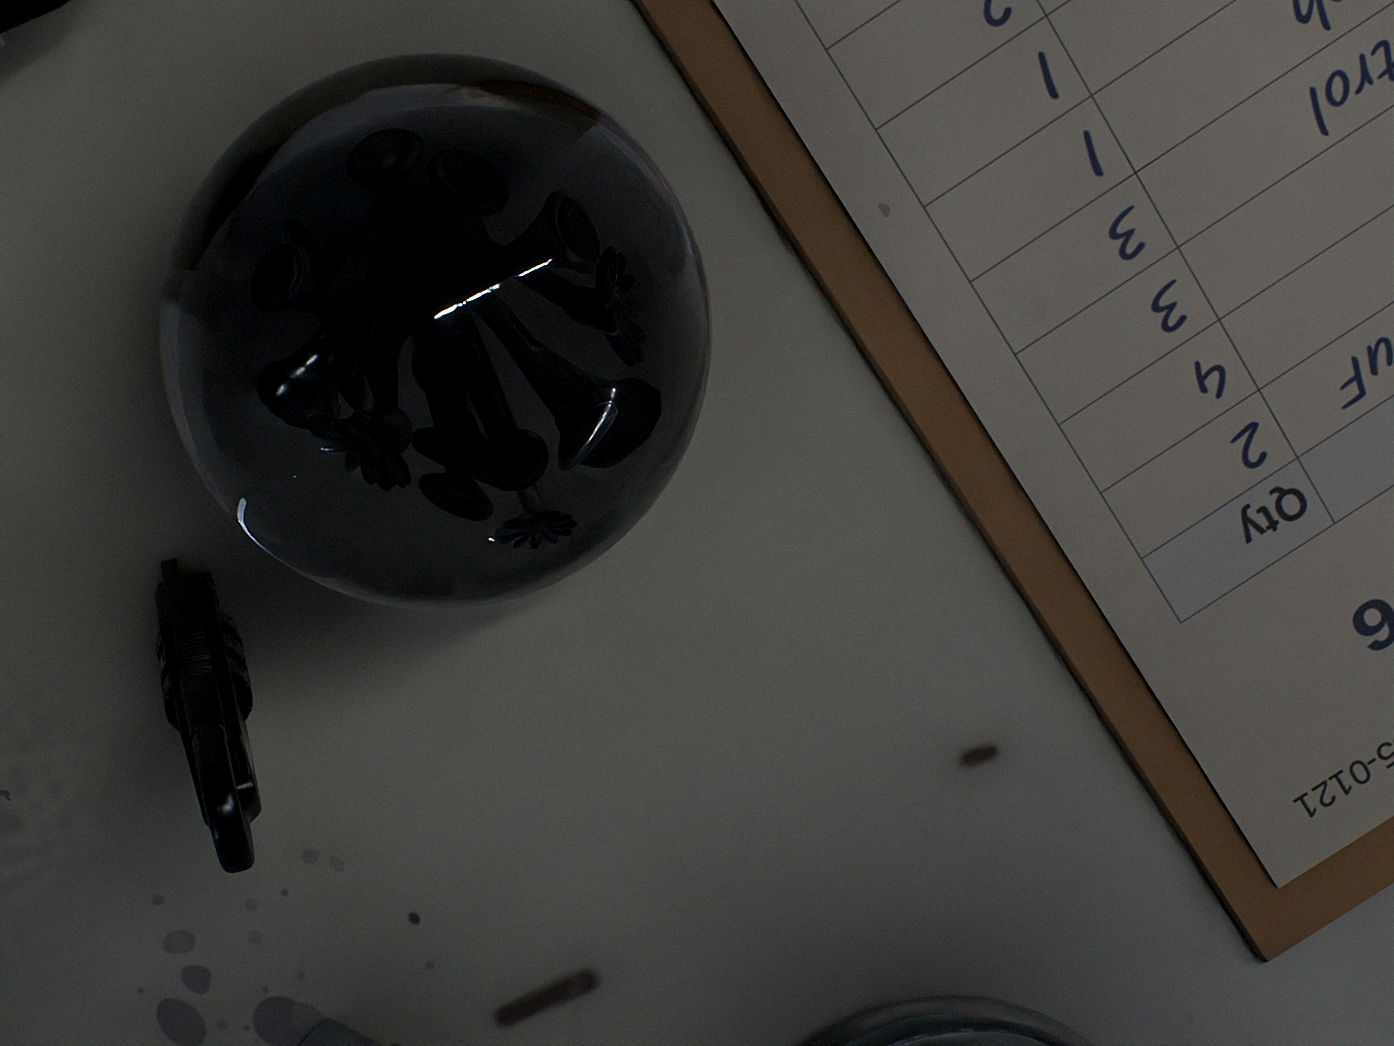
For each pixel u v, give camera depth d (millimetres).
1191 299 514
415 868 539
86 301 476
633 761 538
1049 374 515
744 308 501
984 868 566
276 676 515
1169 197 504
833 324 506
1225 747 560
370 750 525
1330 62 499
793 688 538
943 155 492
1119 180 501
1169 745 559
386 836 534
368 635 515
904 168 491
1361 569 548
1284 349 523
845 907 564
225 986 542
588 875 548
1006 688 548
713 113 481
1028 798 561
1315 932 591
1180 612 544
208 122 467
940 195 495
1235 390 524
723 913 558
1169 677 550
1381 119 506
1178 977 589
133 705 511
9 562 494
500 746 531
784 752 544
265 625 510
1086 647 544
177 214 473
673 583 523
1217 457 530
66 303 475
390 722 524
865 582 531
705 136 486
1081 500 528
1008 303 507
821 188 491
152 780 519
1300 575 546
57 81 459
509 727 529
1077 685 551
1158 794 563
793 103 482
